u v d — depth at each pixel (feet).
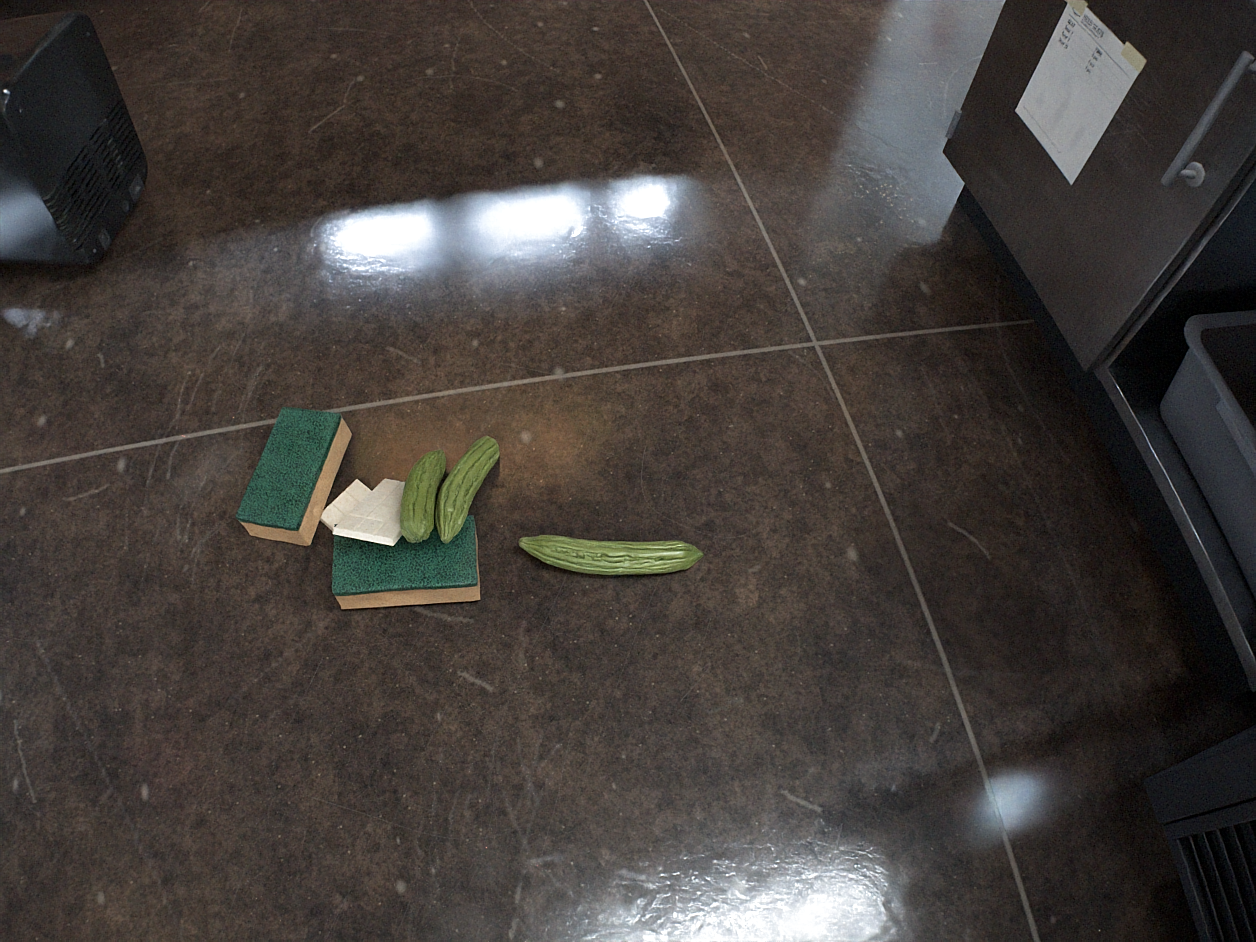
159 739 2.407
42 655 2.497
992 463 3.220
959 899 2.334
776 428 3.222
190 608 2.654
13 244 3.122
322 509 2.854
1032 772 2.564
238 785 2.366
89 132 3.075
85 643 2.541
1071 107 2.792
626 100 4.299
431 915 2.228
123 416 3.033
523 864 2.334
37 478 2.853
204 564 2.743
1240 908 1.898
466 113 4.151
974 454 3.235
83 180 3.121
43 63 2.636
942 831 2.451
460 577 2.620
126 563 2.713
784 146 4.188
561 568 2.852
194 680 2.525
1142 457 3.087
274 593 2.714
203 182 3.782
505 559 2.853
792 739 2.594
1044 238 3.158
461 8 4.775
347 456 3.016
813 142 4.234
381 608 2.723
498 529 2.911
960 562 2.973
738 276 3.637
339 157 3.912
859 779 2.534
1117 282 2.782
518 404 3.191
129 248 3.520
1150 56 2.321
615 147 4.063
